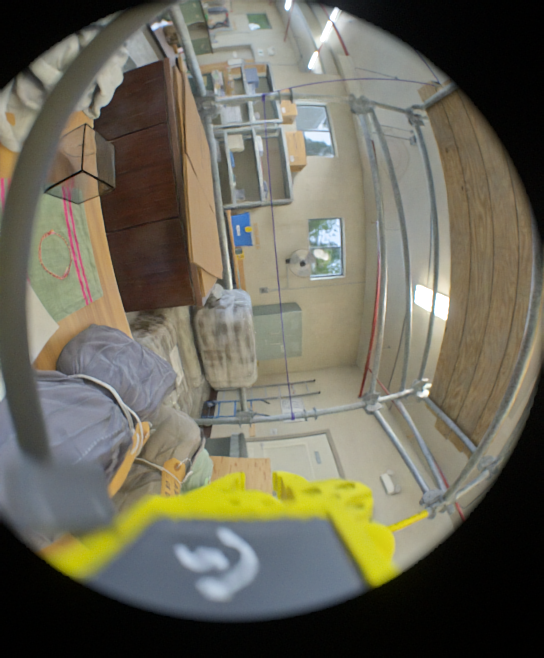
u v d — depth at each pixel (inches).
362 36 48.85
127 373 8.82
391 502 62.11
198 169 27.32
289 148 105.29
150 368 10.22
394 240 104.09
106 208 22.80
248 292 155.70
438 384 50.27
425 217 74.66
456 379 42.28
